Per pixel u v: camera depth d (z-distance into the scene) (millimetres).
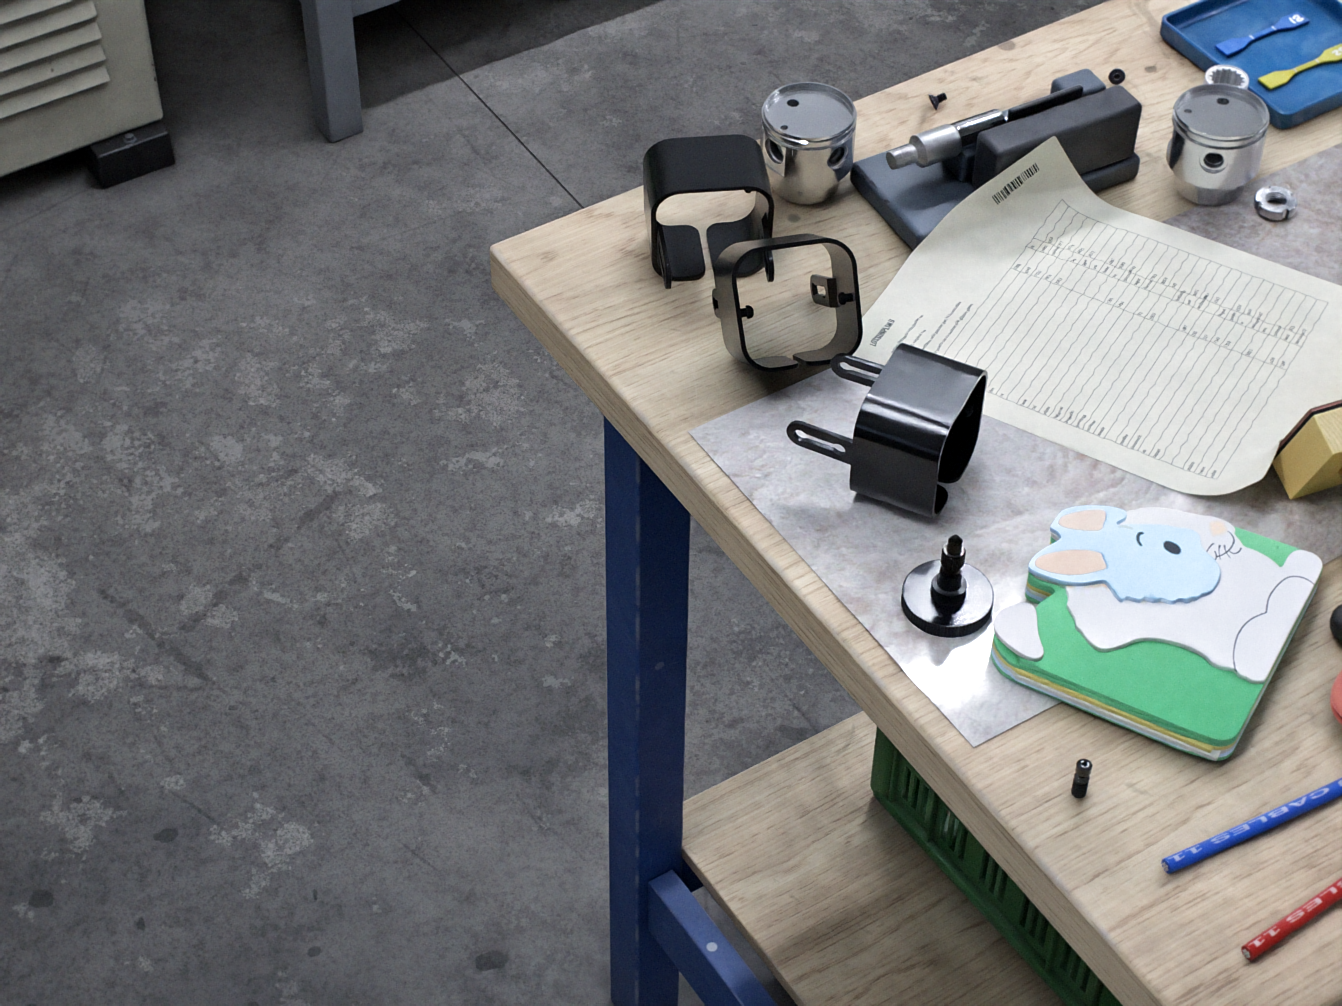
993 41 3174
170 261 2875
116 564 2559
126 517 2604
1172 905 1267
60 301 2827
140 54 2888
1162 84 1725
